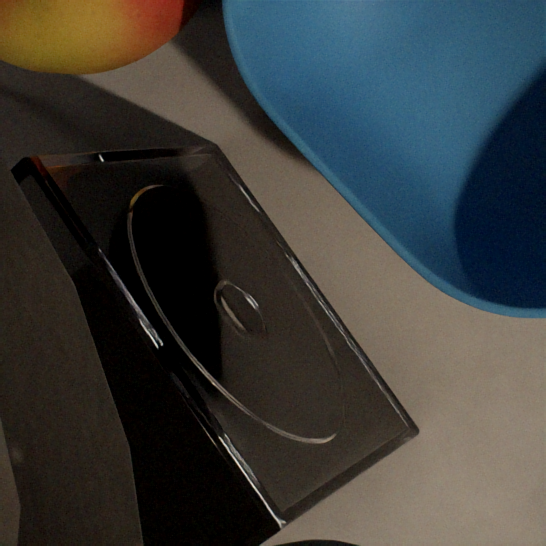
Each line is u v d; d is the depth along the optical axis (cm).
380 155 27.8
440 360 30.1
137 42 28.2
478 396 29.9
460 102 28.7
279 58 27.4
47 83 33.0
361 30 29.0
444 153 28.5
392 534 30.9
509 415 29.6
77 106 32.8
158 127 32.0
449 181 28.2
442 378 30.1
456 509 30.3
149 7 27.4
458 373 30.0
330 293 30.9
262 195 31.3
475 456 30.0
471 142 28.6
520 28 28.2
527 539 29.7
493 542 30.0
